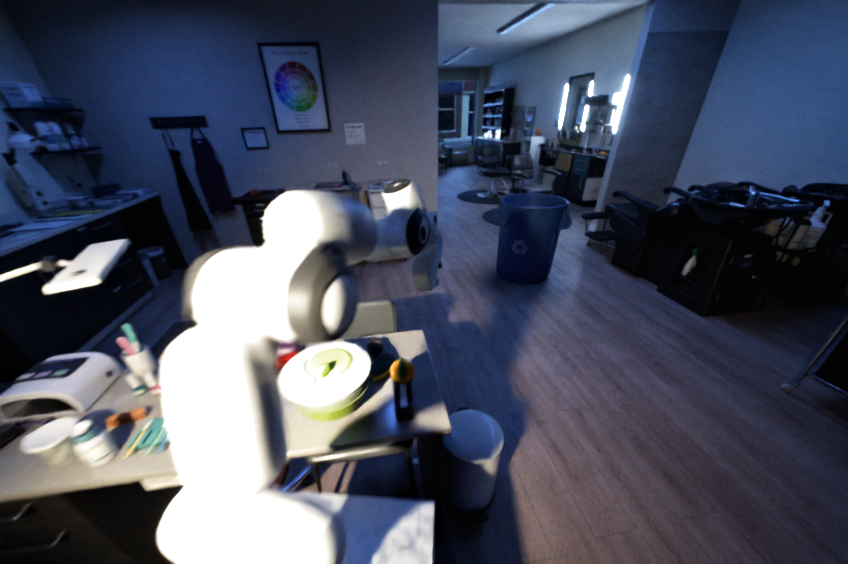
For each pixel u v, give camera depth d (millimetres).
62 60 2881
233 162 3481
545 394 2001
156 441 877
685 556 1259
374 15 3038
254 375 329
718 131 3761
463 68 9917
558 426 1796
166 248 3792
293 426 928
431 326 2688
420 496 1492
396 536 720
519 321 2707
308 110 3334
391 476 1580
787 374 2077
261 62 3074
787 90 3121
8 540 903
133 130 3212
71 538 939
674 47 3538
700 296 2677
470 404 1953
